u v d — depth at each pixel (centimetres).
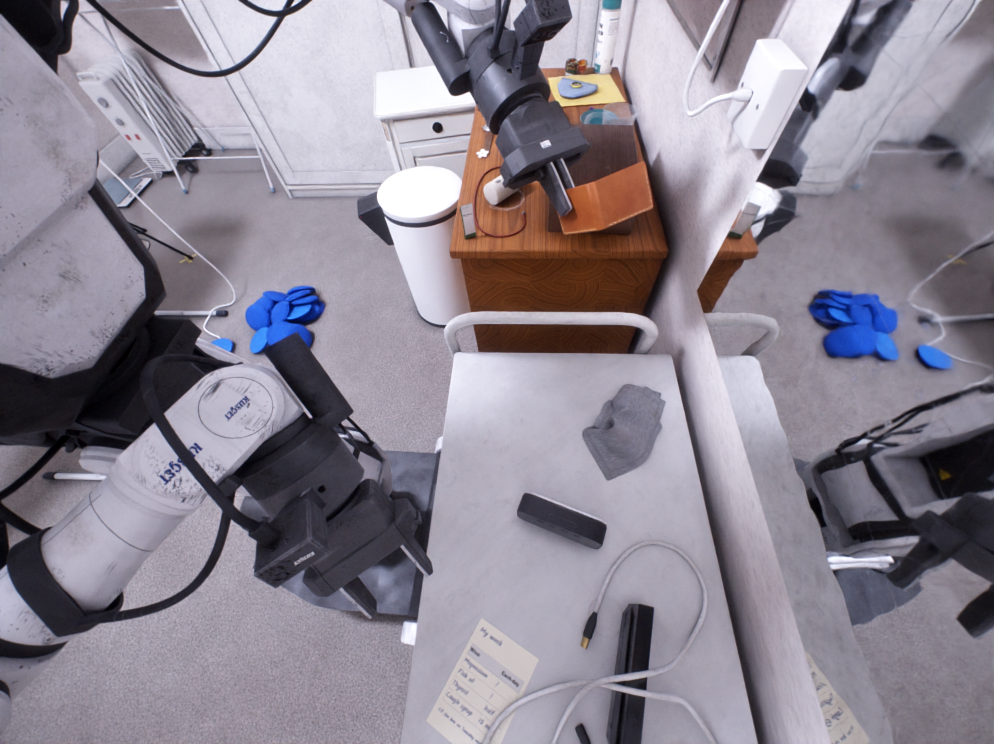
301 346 35.5
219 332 178.1
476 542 56.9
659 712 46.0
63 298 27.8
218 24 163.5
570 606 52.2
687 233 72.1
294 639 113.3
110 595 28.9
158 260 206.8
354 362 166.7
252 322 174.0
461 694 47.4
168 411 27.8
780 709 43.6
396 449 144.7
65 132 26.2
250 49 170.9
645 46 99.9
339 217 222.1
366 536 37.3
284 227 218.7
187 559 125.9
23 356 26.0
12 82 23.2
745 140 47.3
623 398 66.5
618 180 44.3
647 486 60.6
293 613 116.9
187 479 28.1
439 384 159.5
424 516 115.1
